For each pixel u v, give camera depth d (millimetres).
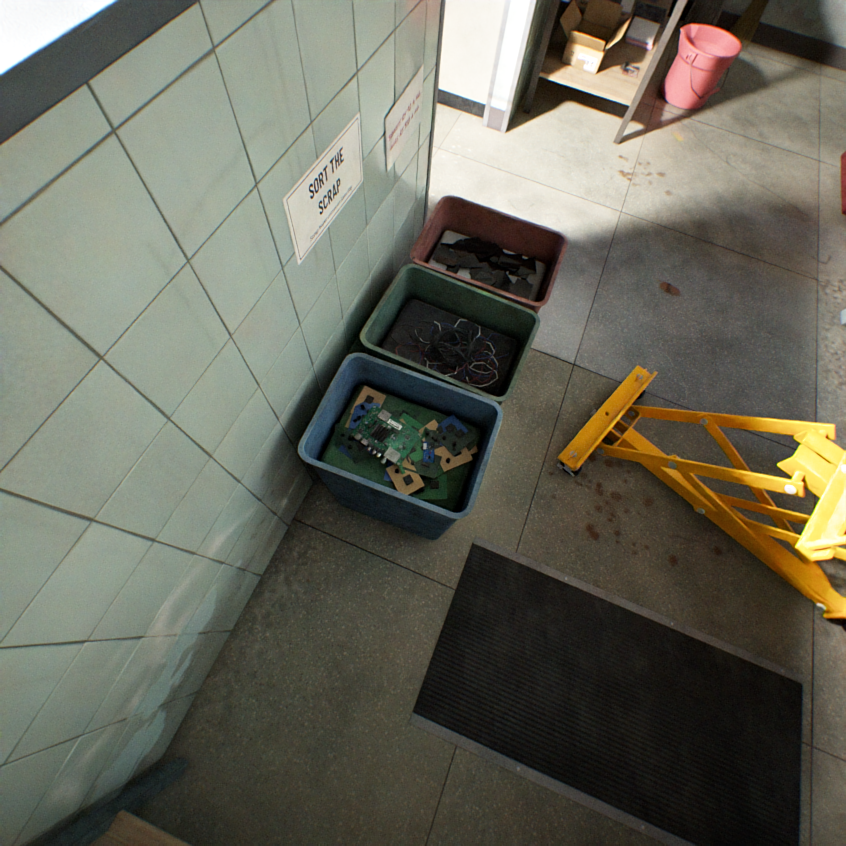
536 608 1257
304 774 1057
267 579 1229
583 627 1247
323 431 1010
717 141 2285
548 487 1414
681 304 1792
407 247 1346
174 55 406
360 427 1027
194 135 460
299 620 1194
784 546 1400
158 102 409
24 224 343
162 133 425
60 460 458
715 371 1665
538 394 1556
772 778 1135
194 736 1069
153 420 568
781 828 1093
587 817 1070
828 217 2105
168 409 588
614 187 2061
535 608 1256
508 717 1141
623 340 1689
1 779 557
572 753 1120
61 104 336
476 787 1076
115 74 364
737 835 1079
